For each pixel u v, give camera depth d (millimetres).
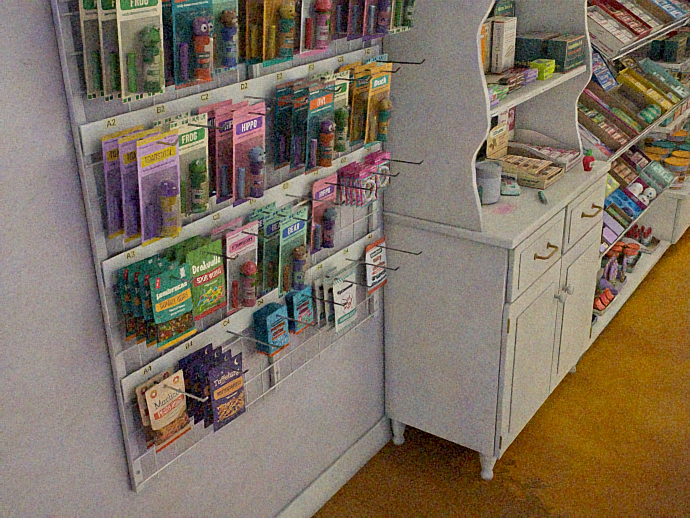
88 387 1555
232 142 1606
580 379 3012
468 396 2403
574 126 2726
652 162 3780
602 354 3173
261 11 1584
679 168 3864
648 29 2818
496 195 2361
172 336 1519
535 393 2565
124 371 1601
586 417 2791
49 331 1450
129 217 1436
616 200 3431
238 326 1857
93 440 1596
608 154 2858
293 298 1958
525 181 2507
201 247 1581
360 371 2446
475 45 1995
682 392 2919
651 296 3624
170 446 1793
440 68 2073
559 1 2608
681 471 2519
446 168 2168
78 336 1507
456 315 2323
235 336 1901
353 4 1852
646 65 3705
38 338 1433
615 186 3449
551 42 2503
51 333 1454
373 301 2386
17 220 1346
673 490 2439
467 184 2148
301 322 1846
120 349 1579
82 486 1598
